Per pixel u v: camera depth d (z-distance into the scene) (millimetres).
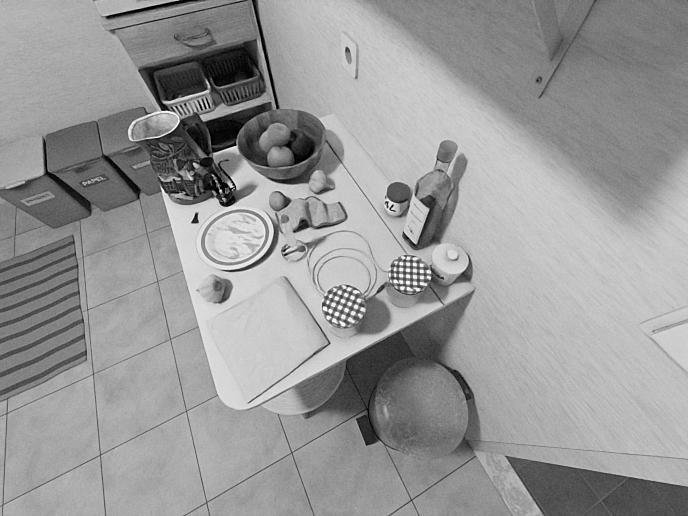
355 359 1348
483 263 638
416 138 673
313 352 621
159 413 1249
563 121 378
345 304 576
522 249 525
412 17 536
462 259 656
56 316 1460
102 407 1262
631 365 429
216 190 776
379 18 619
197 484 1129
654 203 328
